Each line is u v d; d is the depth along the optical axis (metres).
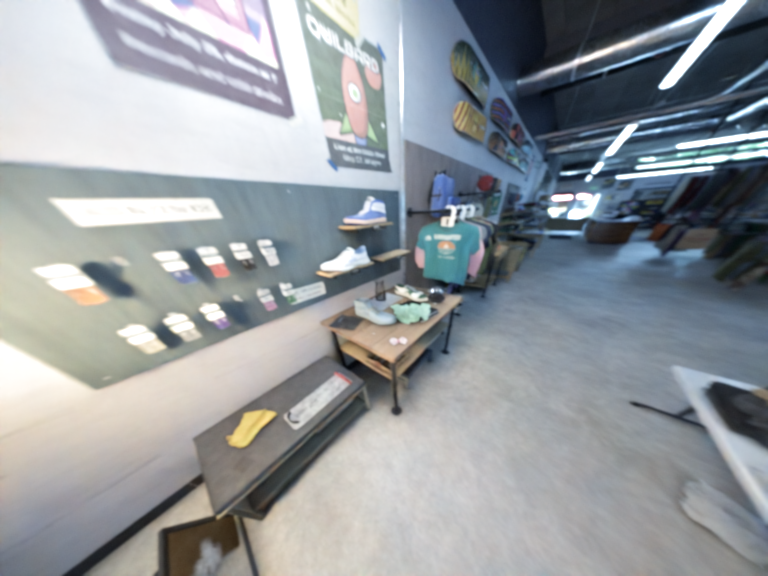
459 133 1.653
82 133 0.450
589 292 2.821
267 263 0.832
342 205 1.011
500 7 1.477
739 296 2.495
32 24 0.377
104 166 0.484
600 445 1.048
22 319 0.462
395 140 1.155
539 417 1.201
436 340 1.958
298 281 0.972
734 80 3.478
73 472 0.627
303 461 0.953
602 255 4.703
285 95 0.700
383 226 1.180
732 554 0.711
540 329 2.045
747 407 0.751
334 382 1.098
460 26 1.233
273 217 0.789
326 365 1.232
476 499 0.877
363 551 0.758
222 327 0.751
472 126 1.646
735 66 3.098
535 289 3.015
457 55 1.255
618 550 0.731
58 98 0.417
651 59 2.349
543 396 1.331
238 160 0.666
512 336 1.959
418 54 1.068
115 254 0.530
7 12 0.359
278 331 1.008
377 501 0.887
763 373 1.416
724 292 2.617
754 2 1.381
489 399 1.330
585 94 3.679
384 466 1.008
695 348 1.681
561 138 4.766
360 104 0.918
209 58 0.547
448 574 0.701
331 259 1.077
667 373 1.456
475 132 1.725
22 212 0.420
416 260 1.790
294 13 0.645
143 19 0.457
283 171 0.778
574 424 1.154
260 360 0.988
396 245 1.491
